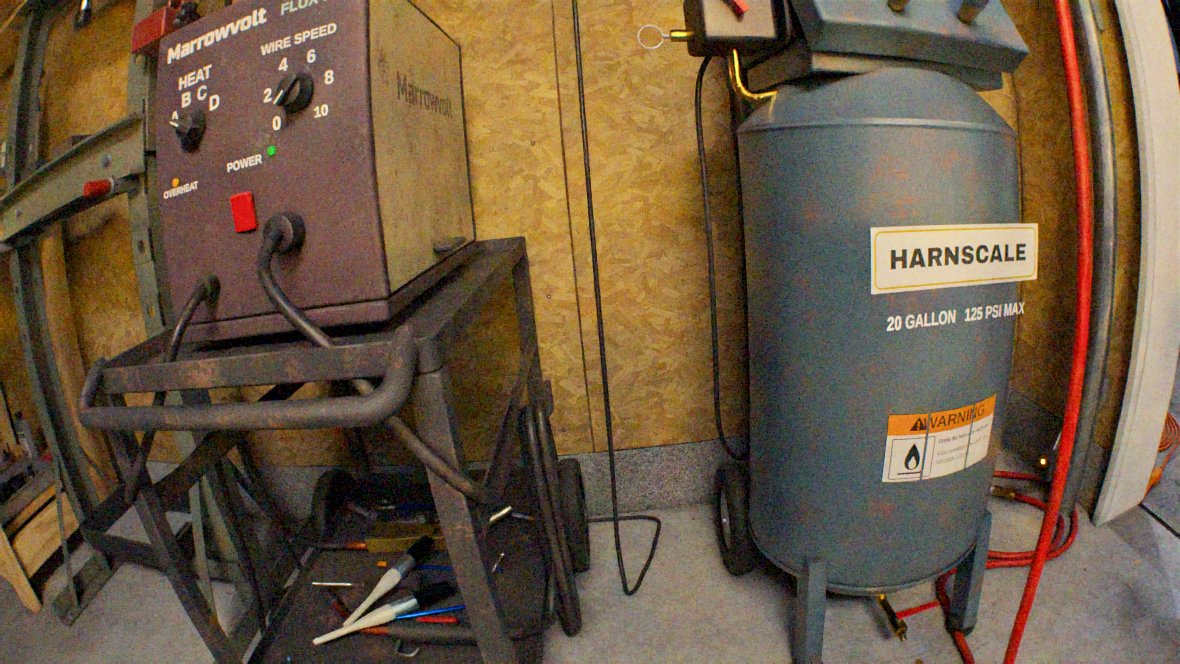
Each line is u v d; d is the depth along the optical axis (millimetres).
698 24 562
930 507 574
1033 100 923
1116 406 774
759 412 701
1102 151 685
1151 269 653
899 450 562
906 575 599
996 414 576
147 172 612
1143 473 760
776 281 618
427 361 373
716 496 985
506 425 609
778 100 592
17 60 484
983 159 484
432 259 615
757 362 691
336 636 587
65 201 554
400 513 936
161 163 411
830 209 541
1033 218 1011
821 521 628
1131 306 725
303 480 1099
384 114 467
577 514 887
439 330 389
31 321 677
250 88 405
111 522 786
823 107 528
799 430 628
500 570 776
